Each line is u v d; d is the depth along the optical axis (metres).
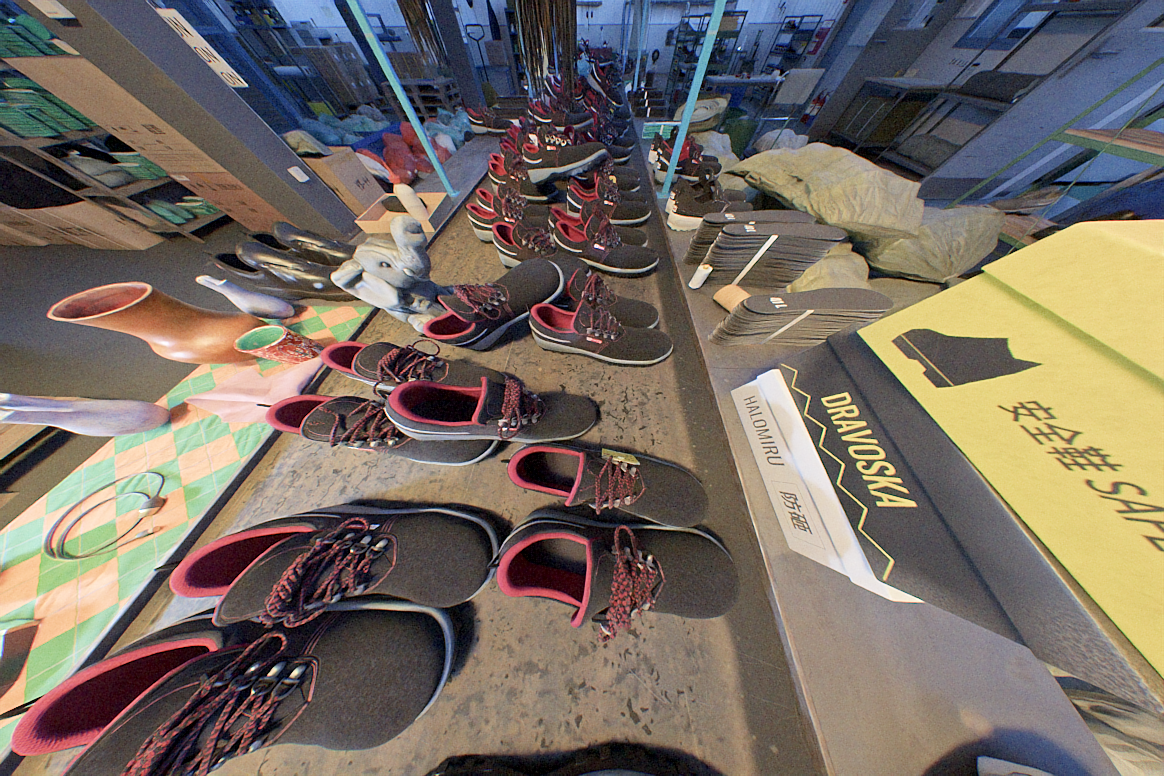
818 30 4.550
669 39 5.409
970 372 0.161
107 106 1.402
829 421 0.261
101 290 0.365
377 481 0.362
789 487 0.312
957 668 0.254
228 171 1.653
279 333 0.457
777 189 0.940
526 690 0.247
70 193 1.770
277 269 0.513
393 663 0.215
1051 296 0.131
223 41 3.376
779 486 0.328
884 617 0.276
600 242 0.577
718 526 0.327
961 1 2.734
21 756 0.226
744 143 2.836
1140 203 1.576
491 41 5.451
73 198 1.781
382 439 0.307
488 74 6.232
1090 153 1.177
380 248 0.368
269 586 0.200
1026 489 0.140
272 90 3.785
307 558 0.212
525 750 0.226
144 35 1.166
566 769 0.213
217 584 0.223
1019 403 0.142
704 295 0.608
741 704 0.241
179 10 4.832
